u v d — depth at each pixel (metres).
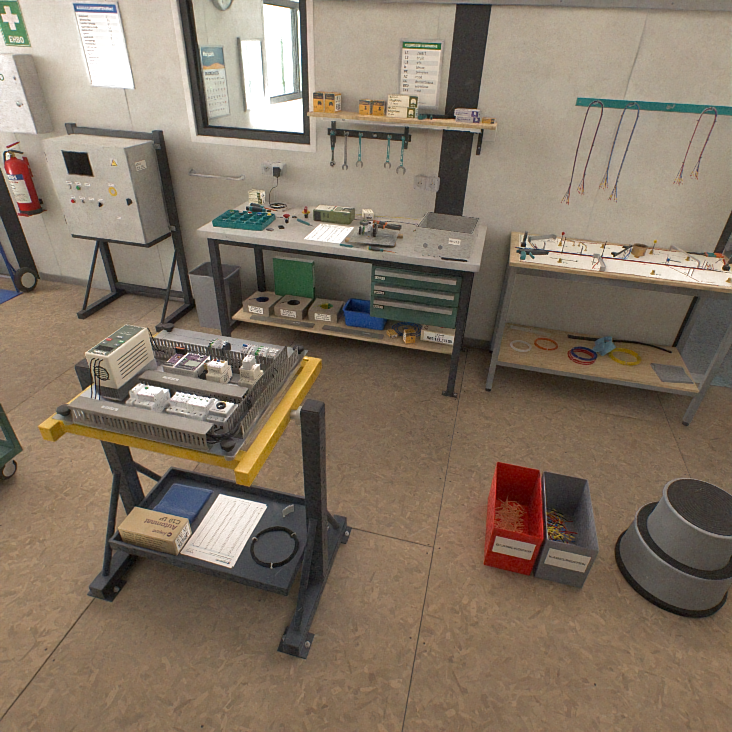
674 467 2.575
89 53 3.097
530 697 1.636
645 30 2.383
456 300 2.665
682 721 1.593
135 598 1.873
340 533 2.074
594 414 2.928
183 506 1.985
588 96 2.579
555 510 2.215
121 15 2.939
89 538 2.088
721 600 1.923
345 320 3.241
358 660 1.714
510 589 1.960
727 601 1.950
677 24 2.343
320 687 1.638
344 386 3.074
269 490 2.026
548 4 2.405
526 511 2.290
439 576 1.997
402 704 1.605
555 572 1.963
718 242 2.782
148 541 1.796
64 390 2.938
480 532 2.185
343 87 2.847
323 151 3.067
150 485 2.344
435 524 2.213
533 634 1.813
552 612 1.886
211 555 1.807
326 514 1.749
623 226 2.868
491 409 2.932
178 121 3.195
